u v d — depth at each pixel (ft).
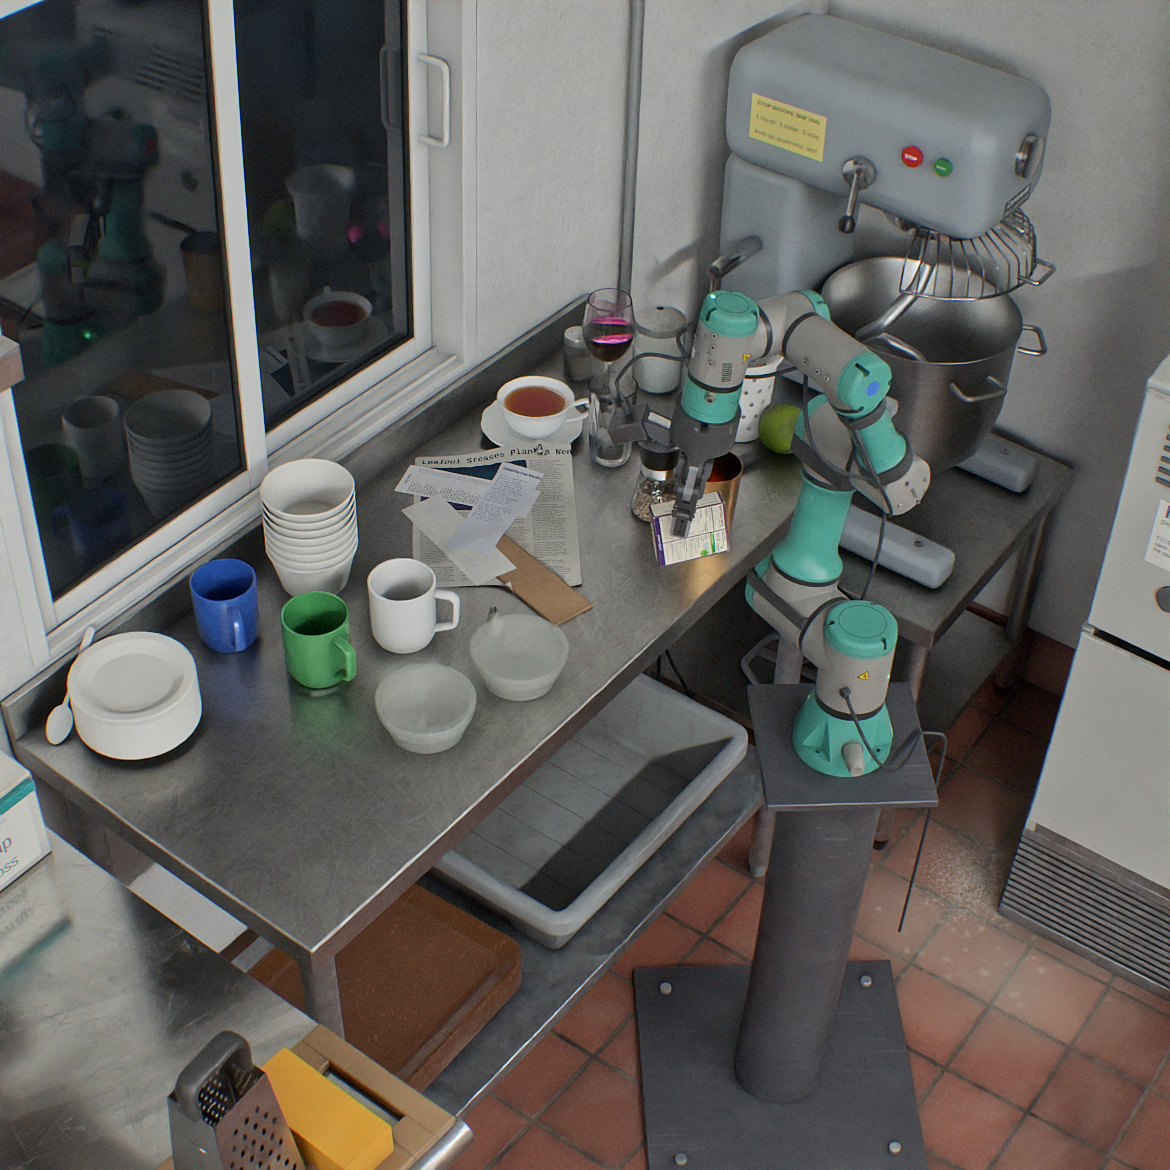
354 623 7.243
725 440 6.500
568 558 7.593
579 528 7.754
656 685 9.508
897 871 10.237
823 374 6.197
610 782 9.510
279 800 6.484
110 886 6.211
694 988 9.507
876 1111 8.892
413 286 8.050
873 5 9.588
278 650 7.105
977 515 9.899
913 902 10.056
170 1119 4.799
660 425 6.589
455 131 7.539
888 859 10.308
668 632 7.304
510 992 8.332
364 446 7.851
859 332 9.284
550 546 7.651
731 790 9.504
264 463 7.480
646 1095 8.960
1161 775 8.654
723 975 9.580
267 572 7.472
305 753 6.673
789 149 8.689
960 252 10.130
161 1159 5.344
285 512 7.302
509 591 7.422
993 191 8.236
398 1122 5.463
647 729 9.610
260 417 7.329
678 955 9.738
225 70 6.277
